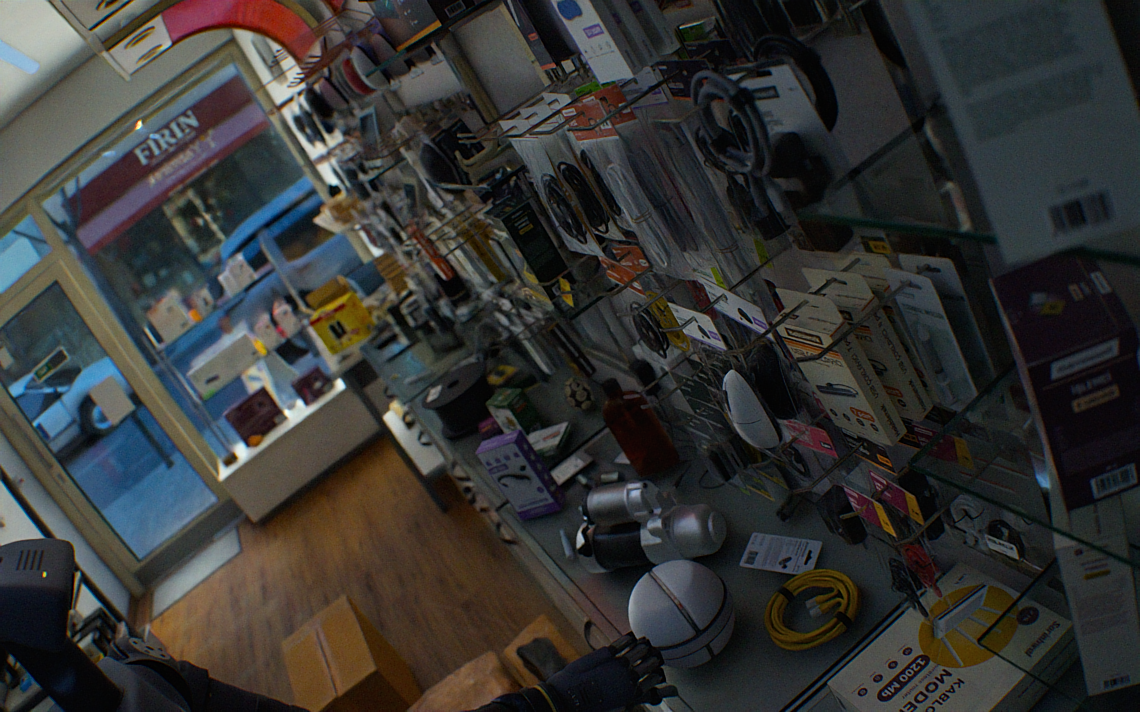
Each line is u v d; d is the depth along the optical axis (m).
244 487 5.500
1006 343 0.781
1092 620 0.652
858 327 0.868
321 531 5.057
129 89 5.028
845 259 0.911
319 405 5.581
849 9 0.696
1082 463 0.570
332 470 5.739
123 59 2.731
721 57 0.865
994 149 0.409
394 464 5.313
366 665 2.845
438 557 4.115
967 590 1.060
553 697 1.036
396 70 1.711
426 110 2.109
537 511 1.891
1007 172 0.413
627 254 1.267
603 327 2.076
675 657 1.250
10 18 2.992
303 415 5.590
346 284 4.563
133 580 5.722
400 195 3.353
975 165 0.418
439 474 4.409
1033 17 0.365
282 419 5.721
